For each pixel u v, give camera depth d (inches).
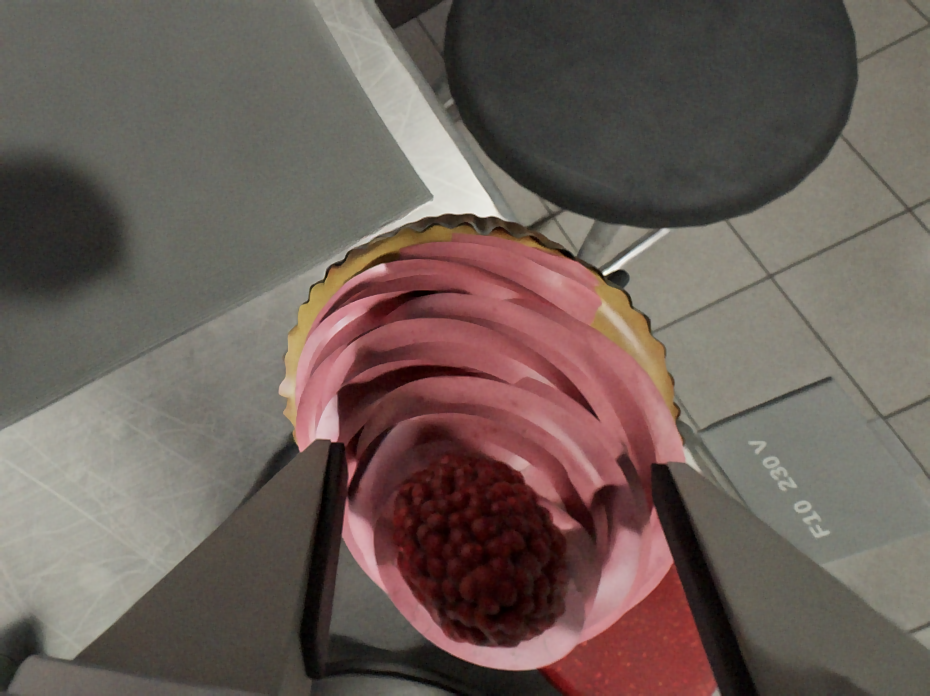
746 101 24.29
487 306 4.57
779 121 23.86
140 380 15.41
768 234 43.30
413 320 4.61
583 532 3.77
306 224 14.64
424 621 4.05
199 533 14.19
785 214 43.36
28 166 17.16
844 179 43.06
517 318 4.48
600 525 3.93
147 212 15.63
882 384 39.72
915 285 40.62
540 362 4.31
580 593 3.80
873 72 44.29
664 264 44.34
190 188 15.55
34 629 14.51
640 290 44.28
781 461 16.16
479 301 4.60
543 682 12.03
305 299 14.96
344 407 4.73
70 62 17.72
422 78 15.73
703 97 24.67
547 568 3.41
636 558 3.92
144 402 15.25
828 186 43.17
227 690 3.04
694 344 42.68
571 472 3.94
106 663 3.30
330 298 5.37
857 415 15.70
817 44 24.24
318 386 5.23
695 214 24.04
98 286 15.40
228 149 15.66
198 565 3.76
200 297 14.83
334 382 4.93
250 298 14.89
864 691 2.73
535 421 4.06
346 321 5.16
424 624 4.05
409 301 4.89
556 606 3.41
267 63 15.86
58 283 15.72
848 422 15.75
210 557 3.80
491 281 4.80
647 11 25.98
